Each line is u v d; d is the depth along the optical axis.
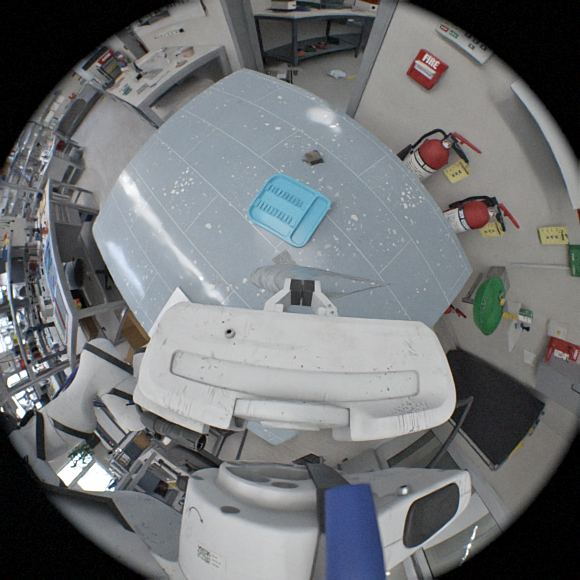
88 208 1.101
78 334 1.651
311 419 0.053
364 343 0.091
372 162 0.469
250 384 0.076
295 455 1.735
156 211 0.515
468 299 0.635
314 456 1.720
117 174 1.236
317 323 0.101
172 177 0.492
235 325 0.098
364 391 0.073
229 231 0.524
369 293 0.540
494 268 0.502
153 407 0.067
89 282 1.176
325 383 0.077
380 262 0.524
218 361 0.083
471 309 0.892
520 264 0.327
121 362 0.259
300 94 0.419
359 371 0.079
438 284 0.526
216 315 0.103
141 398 0.069
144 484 1.043
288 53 0.742
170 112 0.619
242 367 0.082
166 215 0.517
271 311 0.108
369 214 0.502
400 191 0.481
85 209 1.040
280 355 0.086
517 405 0.388
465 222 0.457
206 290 0.555
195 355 0.084
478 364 0.985
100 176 1.223
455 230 0.544
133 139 1.147
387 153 0.458
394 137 0.520
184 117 0.438
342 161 0.475
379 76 0.260
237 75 0.387
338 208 0.503
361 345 0.090
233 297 0.556
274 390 0.074
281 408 0.055
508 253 0.382
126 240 0.534
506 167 0.177
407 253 0.515
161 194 0.504
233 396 0.069
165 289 0.560
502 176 0.217
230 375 0.078
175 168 0.486
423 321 0.549
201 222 0.521
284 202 0.502
